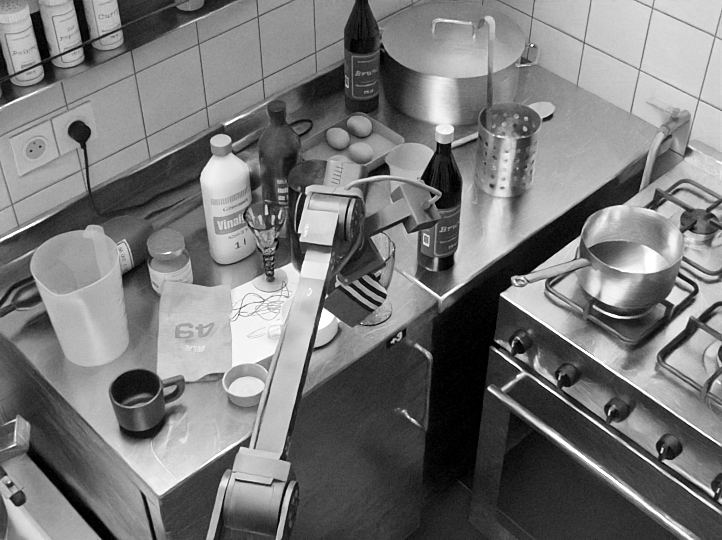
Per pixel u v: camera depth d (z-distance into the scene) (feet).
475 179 7.130
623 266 6.452
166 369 5.959
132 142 6.920
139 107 6.808
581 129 7.586
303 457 6.251
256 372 5.881
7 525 6.037
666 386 5.976
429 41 7.552
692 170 7.365
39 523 6.782
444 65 7.369
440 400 7.415
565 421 6.555
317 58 7.755
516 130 7.116
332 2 7.561
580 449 6.329
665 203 7.112
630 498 6.098
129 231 6.400
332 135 7.285
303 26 7.480
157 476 5.460
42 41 6.033
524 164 6.875
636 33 7.403
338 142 7.273
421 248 6.464
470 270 6.548
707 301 6.454
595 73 7.862
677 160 7.685
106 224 6.445
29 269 6.562
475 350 7.395
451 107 7.483
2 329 6.200
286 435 4.089
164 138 7.100
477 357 7.478
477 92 7.421
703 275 6.617
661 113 7.584
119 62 6.510
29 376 6.176
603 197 7.578
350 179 4.820
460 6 7.950
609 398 6.196
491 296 7.135
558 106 7.788
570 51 7.939
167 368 5.964
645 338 6.237
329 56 7.836
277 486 3.934
